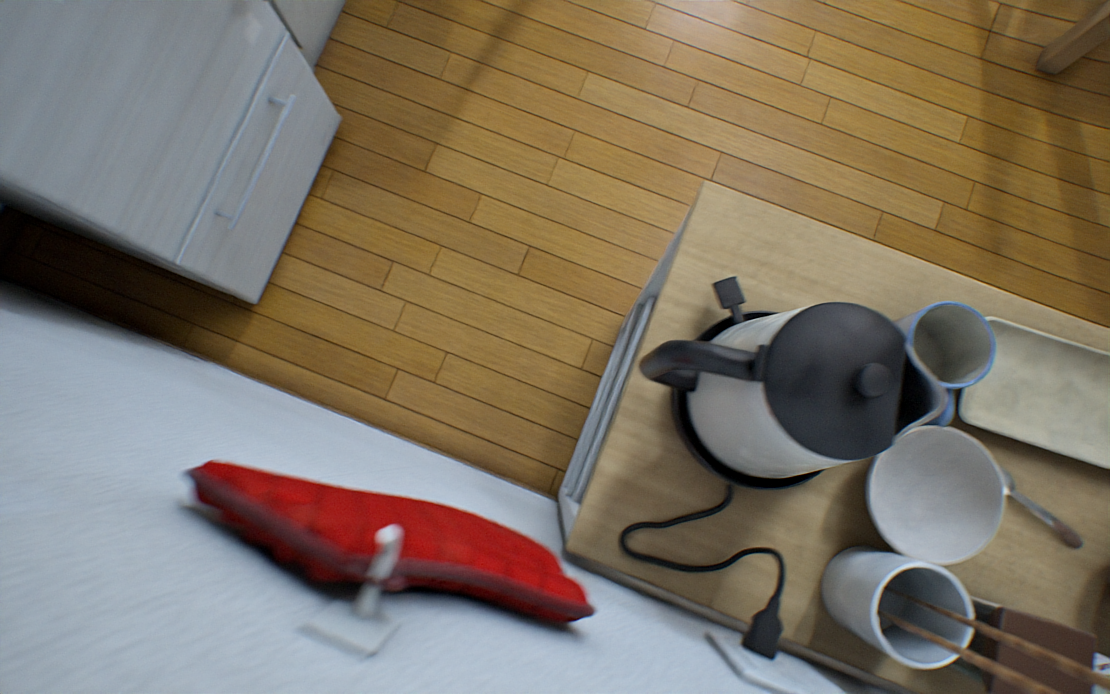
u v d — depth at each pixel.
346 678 0.248
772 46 1.748
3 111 0.836
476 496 1.017
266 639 0.254
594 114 1.723
